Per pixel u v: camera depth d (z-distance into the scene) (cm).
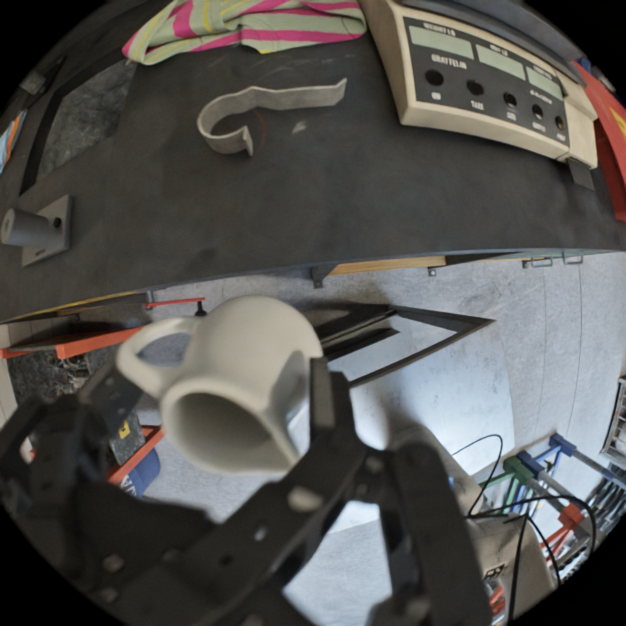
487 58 16.0
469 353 45.2
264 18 21.4
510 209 24.8
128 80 32.5
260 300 12.4
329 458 5.9
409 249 24.8
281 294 114.4
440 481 5.0
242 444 10.5
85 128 35.2
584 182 21.9
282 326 11.4
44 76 19.8
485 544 15.6
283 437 8.3
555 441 116.1
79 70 21.6
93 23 17.4
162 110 23.3
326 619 129.3
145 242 24.2
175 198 24.0
